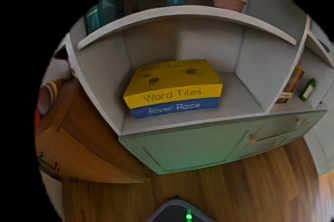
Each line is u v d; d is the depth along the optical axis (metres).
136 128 0.308
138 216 0.592
